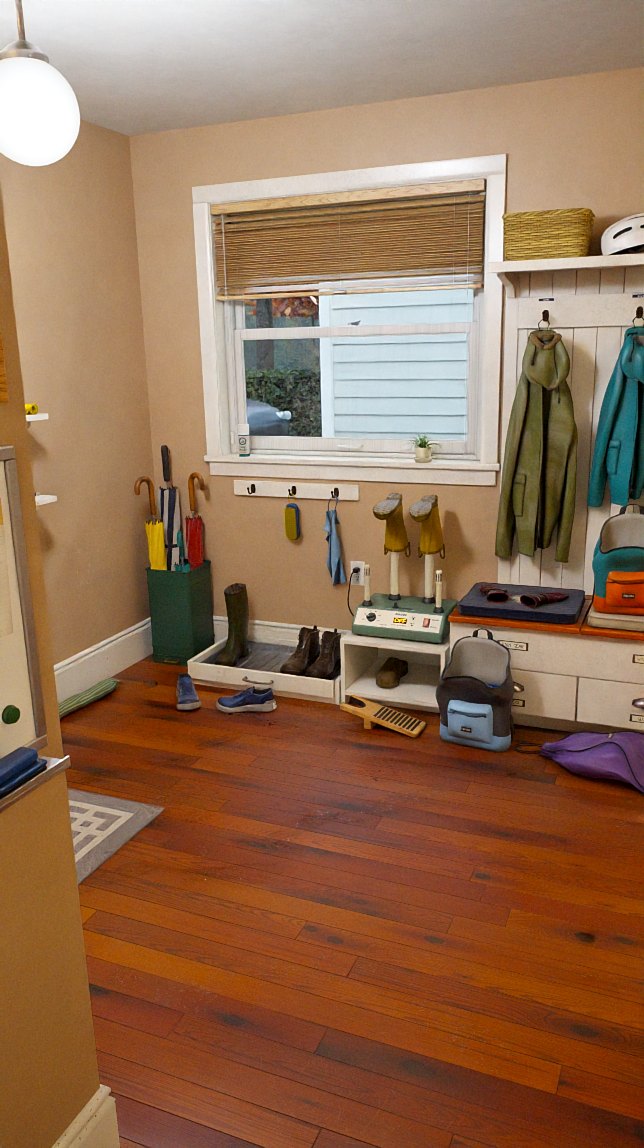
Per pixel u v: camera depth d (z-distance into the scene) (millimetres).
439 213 3541
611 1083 1823
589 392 3477
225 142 3815
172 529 4275
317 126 3645
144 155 3978
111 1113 1627
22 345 3469
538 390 3421
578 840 2711
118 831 2806
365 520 4001
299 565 4191
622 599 3201
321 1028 1988
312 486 4041
